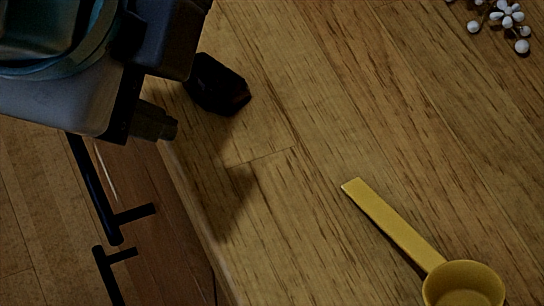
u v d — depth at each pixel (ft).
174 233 2.911
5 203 5.315
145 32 1.490
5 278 5.084
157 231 3.254
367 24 2.194
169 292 3.499
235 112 2.075
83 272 5.095
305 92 2.099
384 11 2.212
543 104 2.075
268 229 1.930
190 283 2.935
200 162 2.012
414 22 2.195
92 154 5.469
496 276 1.786
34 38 1.284
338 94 2.096
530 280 1.865
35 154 5.475
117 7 1.431
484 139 2.031
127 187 3.643
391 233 1.875
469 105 2.076
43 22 1.286
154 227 3.292
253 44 2.169
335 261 1.892
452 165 2.000
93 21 1.378
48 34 1.296
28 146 5.503
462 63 2.134
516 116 2.060
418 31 2.181
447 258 1.891
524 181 1.978
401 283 1.866
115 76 1.531
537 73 2.117
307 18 2.205
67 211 5.284
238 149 2.027
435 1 2.225
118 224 3.118
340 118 2.063
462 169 1.994
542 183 1.975
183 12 1.514
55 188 5.359
